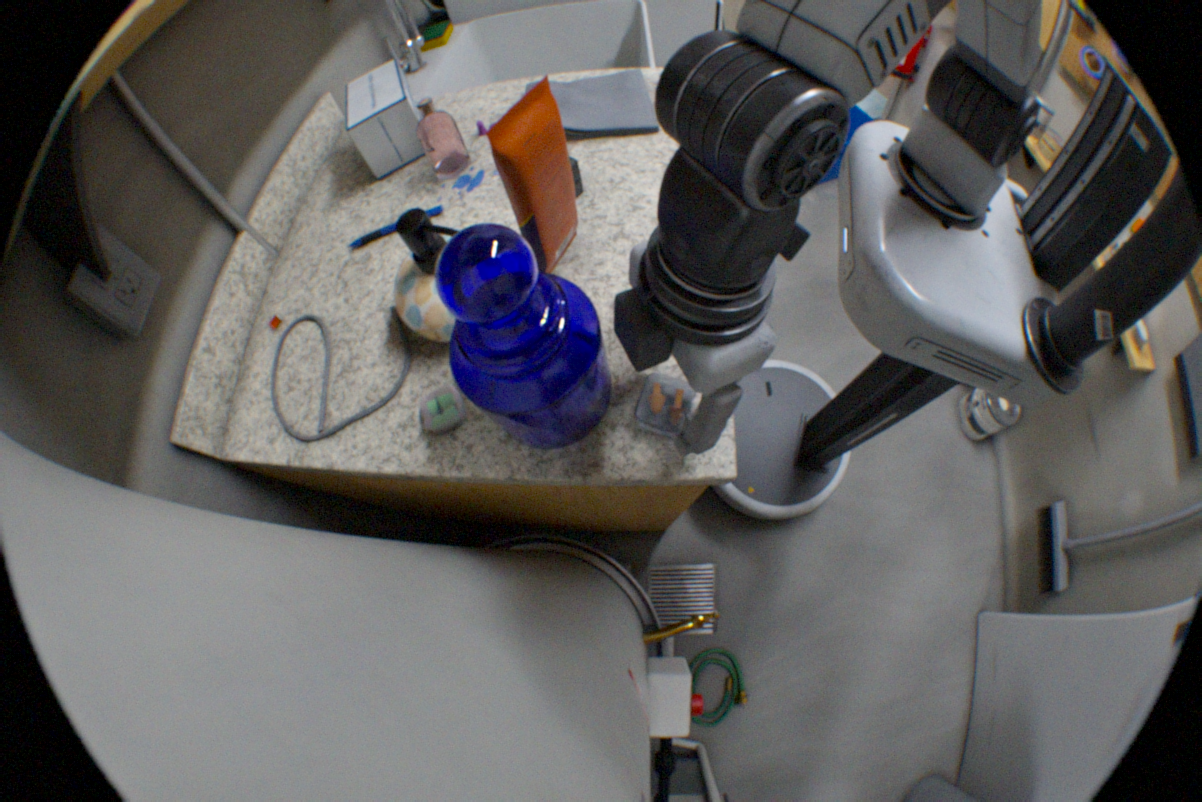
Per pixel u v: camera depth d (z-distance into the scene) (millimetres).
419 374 411
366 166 539
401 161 511
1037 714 561
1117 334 156
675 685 585
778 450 1065
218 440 403
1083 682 430
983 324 252
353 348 430
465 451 382
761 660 1074
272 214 472
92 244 151
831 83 96
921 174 303
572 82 538
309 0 397
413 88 707
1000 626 868
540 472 370
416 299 360
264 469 443
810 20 85
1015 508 1026
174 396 344
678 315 200
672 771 583
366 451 390
